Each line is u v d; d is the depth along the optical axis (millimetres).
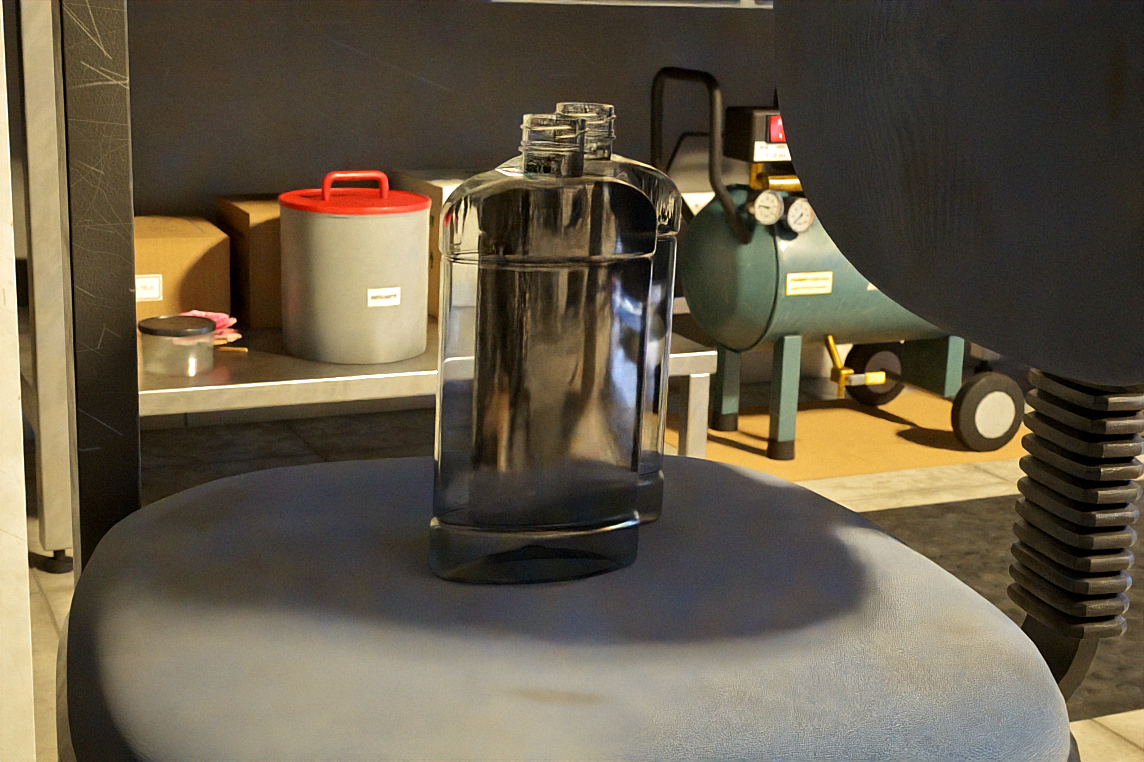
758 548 755
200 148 2551
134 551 727
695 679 609
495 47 2705
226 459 2466
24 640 1242
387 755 547
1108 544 766
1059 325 673
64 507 1971
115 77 796
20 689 1249
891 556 754
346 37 2603
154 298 2270
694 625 661
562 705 584
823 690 606
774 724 579
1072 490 766
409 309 2176
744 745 567
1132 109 595
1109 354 644
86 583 715
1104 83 611
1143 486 2467
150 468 2413
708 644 641
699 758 559
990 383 2598
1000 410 2613
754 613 675
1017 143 682
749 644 642
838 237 855
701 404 2304
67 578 1976
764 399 2917
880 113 791
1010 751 598
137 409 836
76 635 680
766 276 2450
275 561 710
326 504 787
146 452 2488
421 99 2674
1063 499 776
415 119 2677
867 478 2473
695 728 573
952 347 2682
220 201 2447
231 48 2536
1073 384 765
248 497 797
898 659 635
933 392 2724
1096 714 1695
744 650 636
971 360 3224
